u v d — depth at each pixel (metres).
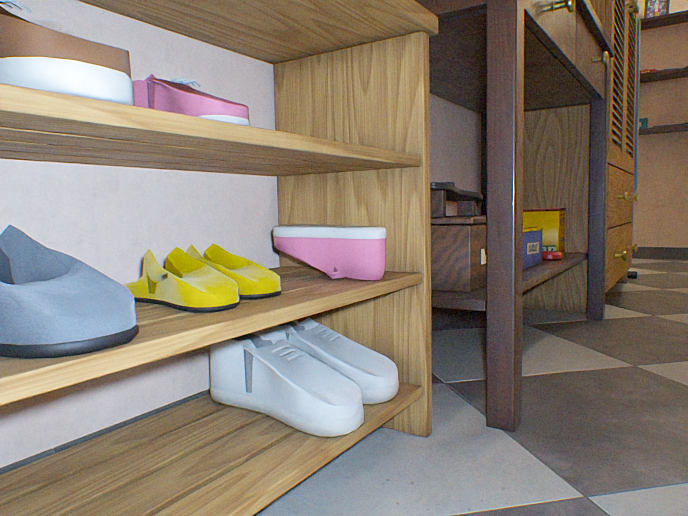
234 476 0.533
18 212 0.582
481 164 1.750
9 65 0.331
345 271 0.709
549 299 1.760
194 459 0.572
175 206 0.757
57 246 0.619
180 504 0.484
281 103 0.901
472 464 0.715
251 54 0.848
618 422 0.843
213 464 0.560
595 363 1.160
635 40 2.200
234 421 0.675
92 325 0.362
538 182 1.749
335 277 0.719
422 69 0.757
